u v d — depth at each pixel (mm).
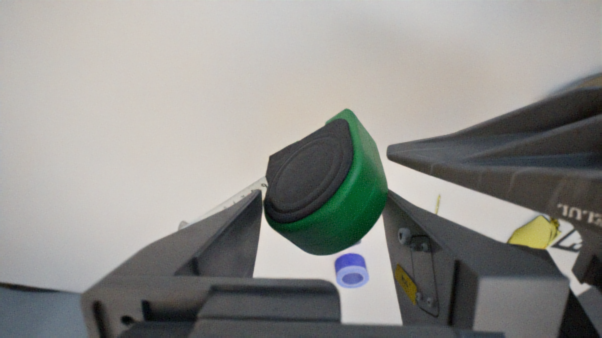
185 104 289
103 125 303
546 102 104
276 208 129
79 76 271
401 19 245
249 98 286
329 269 466
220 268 90
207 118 299
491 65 269
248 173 344
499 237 422
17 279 473
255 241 128
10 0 233
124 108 291
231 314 54
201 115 297
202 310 55
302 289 60
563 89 284
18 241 415
